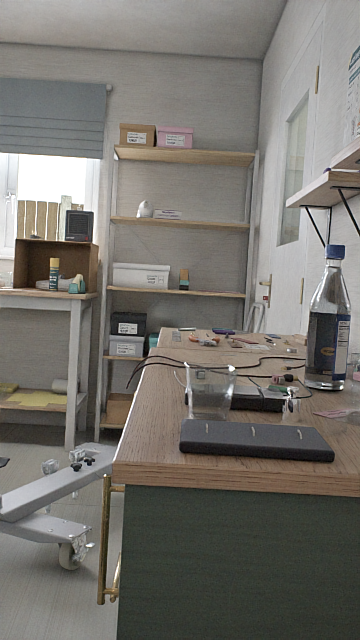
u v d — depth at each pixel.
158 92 3.936
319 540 0.570
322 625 0.575
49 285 3.523
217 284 4.020
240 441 0.599
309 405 0.865
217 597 0.572
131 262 4.004
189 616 0.573
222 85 3.938
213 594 0.572
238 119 3.953
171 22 3.438
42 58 3.913
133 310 4.025
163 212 3.667
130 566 0.569
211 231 3.998
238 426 0.661
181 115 3.947
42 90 3.879
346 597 0.573
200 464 0.556
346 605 0.574
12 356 4.034
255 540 0.569
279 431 0.650
